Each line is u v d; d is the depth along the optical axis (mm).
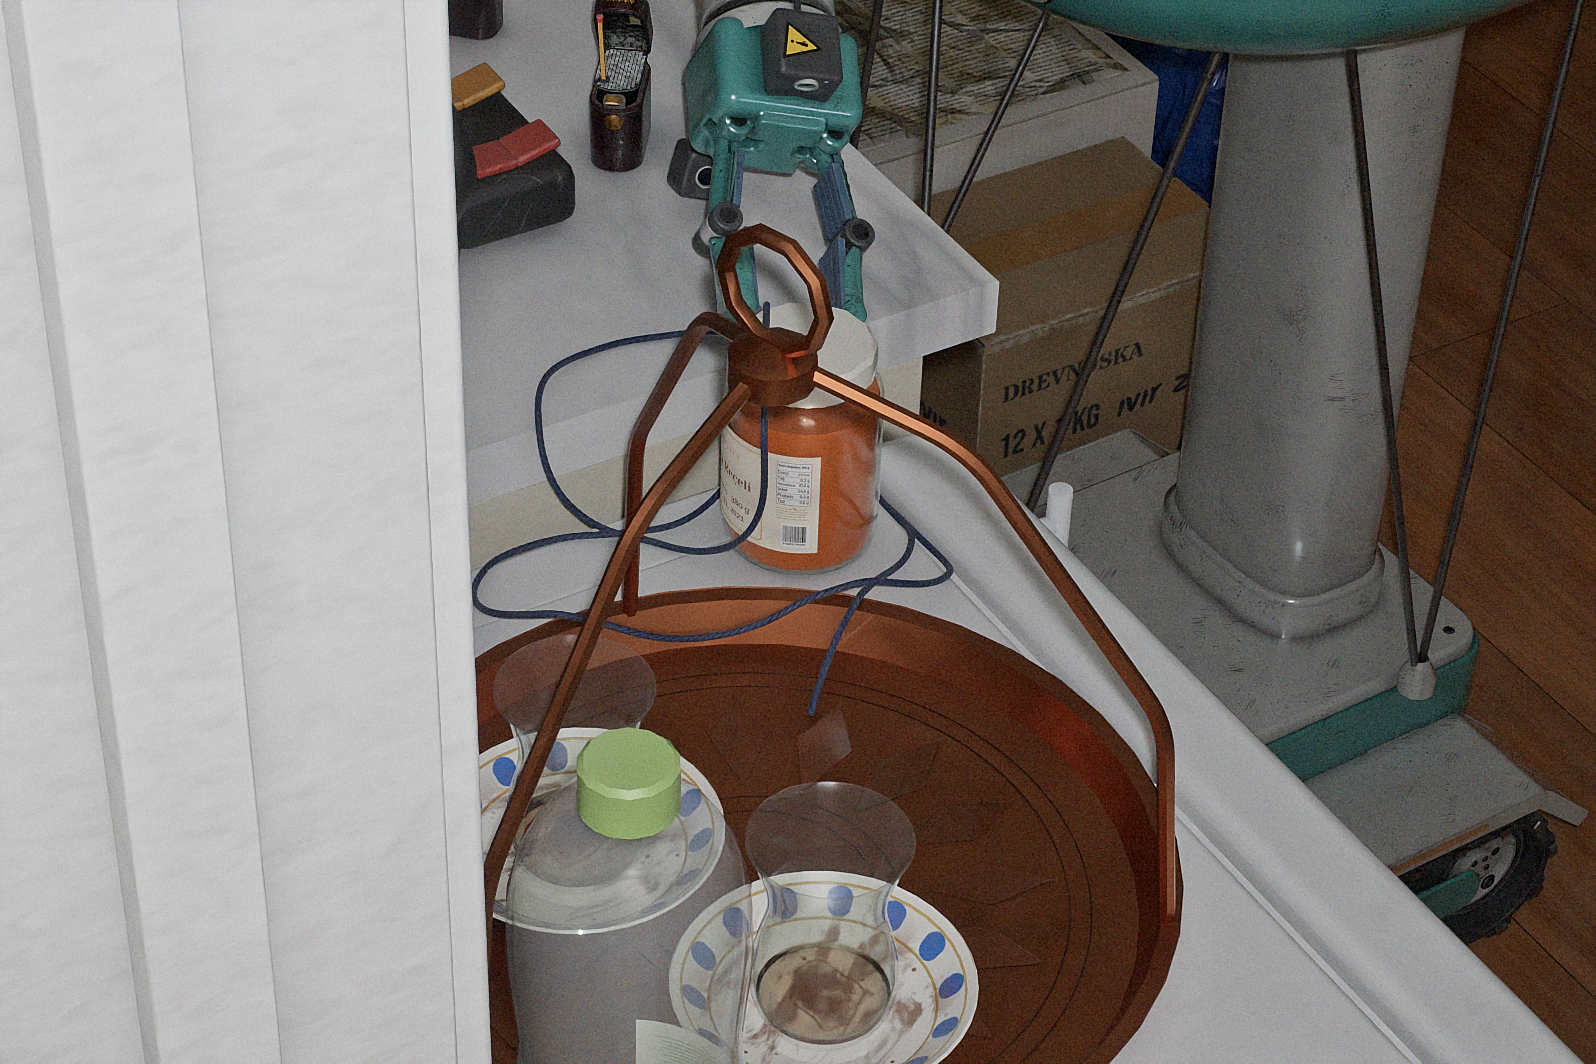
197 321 651
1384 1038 1338
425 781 773
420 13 660
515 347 1606
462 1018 836
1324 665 2481
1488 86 3528
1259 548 2479
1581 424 3084
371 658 742
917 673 1491
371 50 652
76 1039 762
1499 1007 1357
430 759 770
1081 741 1444
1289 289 2342
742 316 1213
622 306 1634
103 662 691
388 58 655
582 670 1200
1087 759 1440
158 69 615
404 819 776
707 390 1600
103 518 666
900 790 1434
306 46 644
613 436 1585
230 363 677
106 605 679
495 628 1513
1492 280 3256
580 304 1634
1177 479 2557
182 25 627
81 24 601
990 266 2820
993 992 1347
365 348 692
